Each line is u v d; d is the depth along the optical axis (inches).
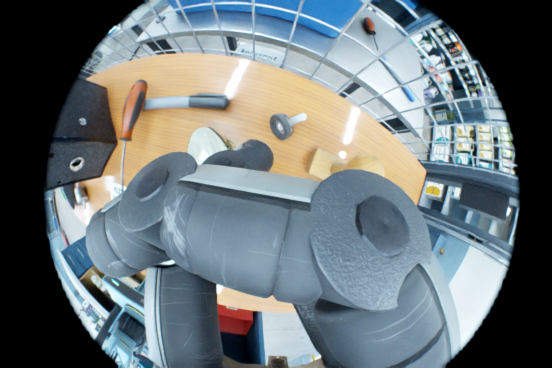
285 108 5.16
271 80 4.75
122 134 2.99
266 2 3.01
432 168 8.49
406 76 6.74
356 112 5.59
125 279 22.91
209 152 4.35
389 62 5.81
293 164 5.77
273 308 7.84
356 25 5.00
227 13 3.76
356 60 6.13
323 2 2.39
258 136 5.29
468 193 4.72
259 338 28.93
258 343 27.69
